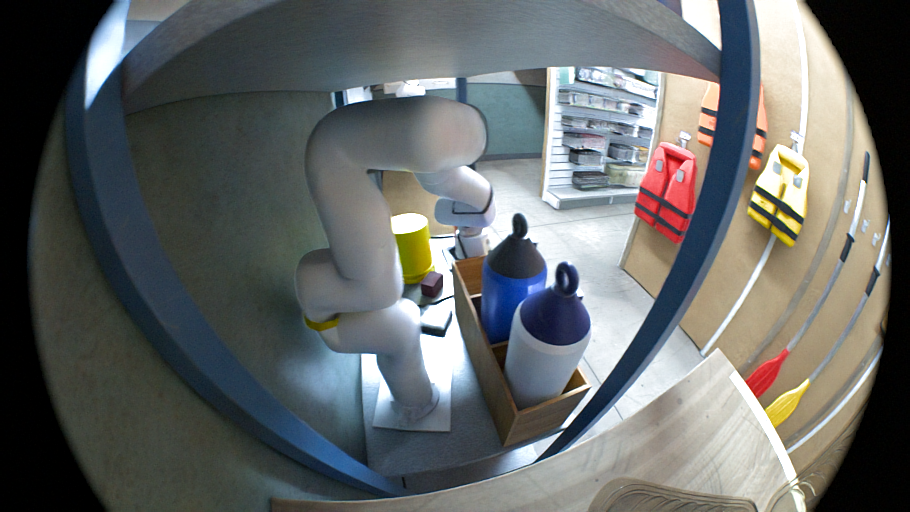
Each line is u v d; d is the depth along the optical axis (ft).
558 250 6.751
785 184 1.484
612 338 4.358
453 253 2.702
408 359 1.391
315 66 0.723
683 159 3.387
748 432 0.451
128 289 0.202
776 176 1.612
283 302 1.091
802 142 1.032
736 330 2.834
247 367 0.680
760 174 2.042
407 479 2.389
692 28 0.281
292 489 0.620
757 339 2.343
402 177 9.798
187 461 0.254
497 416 1.601
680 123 3.362
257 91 0.861
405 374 1.472
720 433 0.517
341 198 0.837
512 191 10.139
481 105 12.093
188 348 0.325
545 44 0.653
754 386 2.093
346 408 1.577
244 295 0.769
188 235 0.488
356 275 1.005
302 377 1.092
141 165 0.272
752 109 0.315
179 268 0.440
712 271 3.383
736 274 2.844
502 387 1.371
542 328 1.075
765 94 1.392
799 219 1.334
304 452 0.655
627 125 7.653
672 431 0.607
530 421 1.345
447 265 3.314
